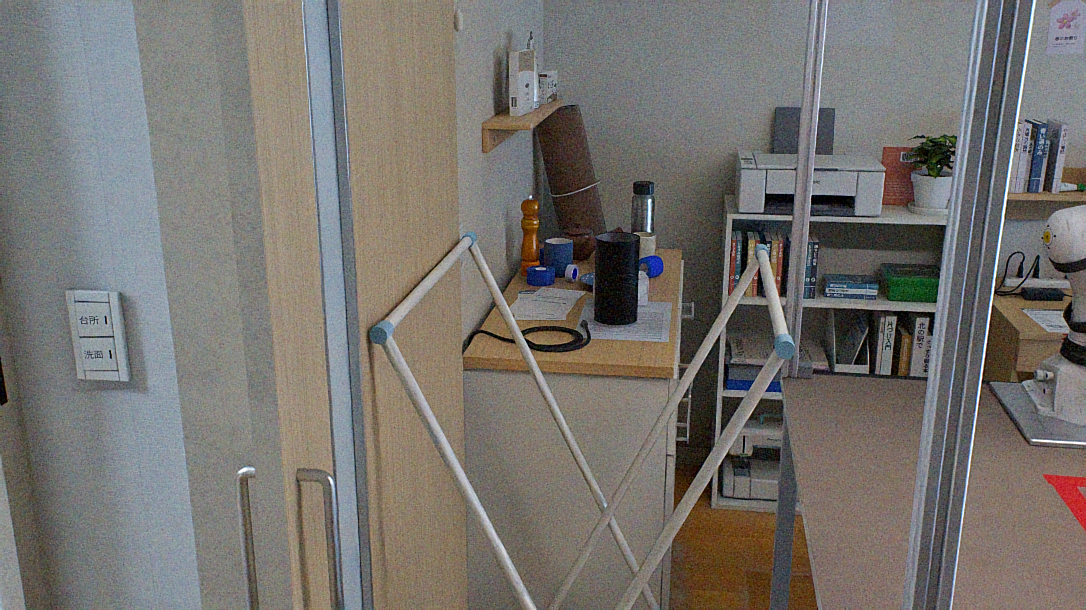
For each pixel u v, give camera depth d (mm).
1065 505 1559
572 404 2106
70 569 1416
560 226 3130
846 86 3104
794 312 2033
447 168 1809
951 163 3127
